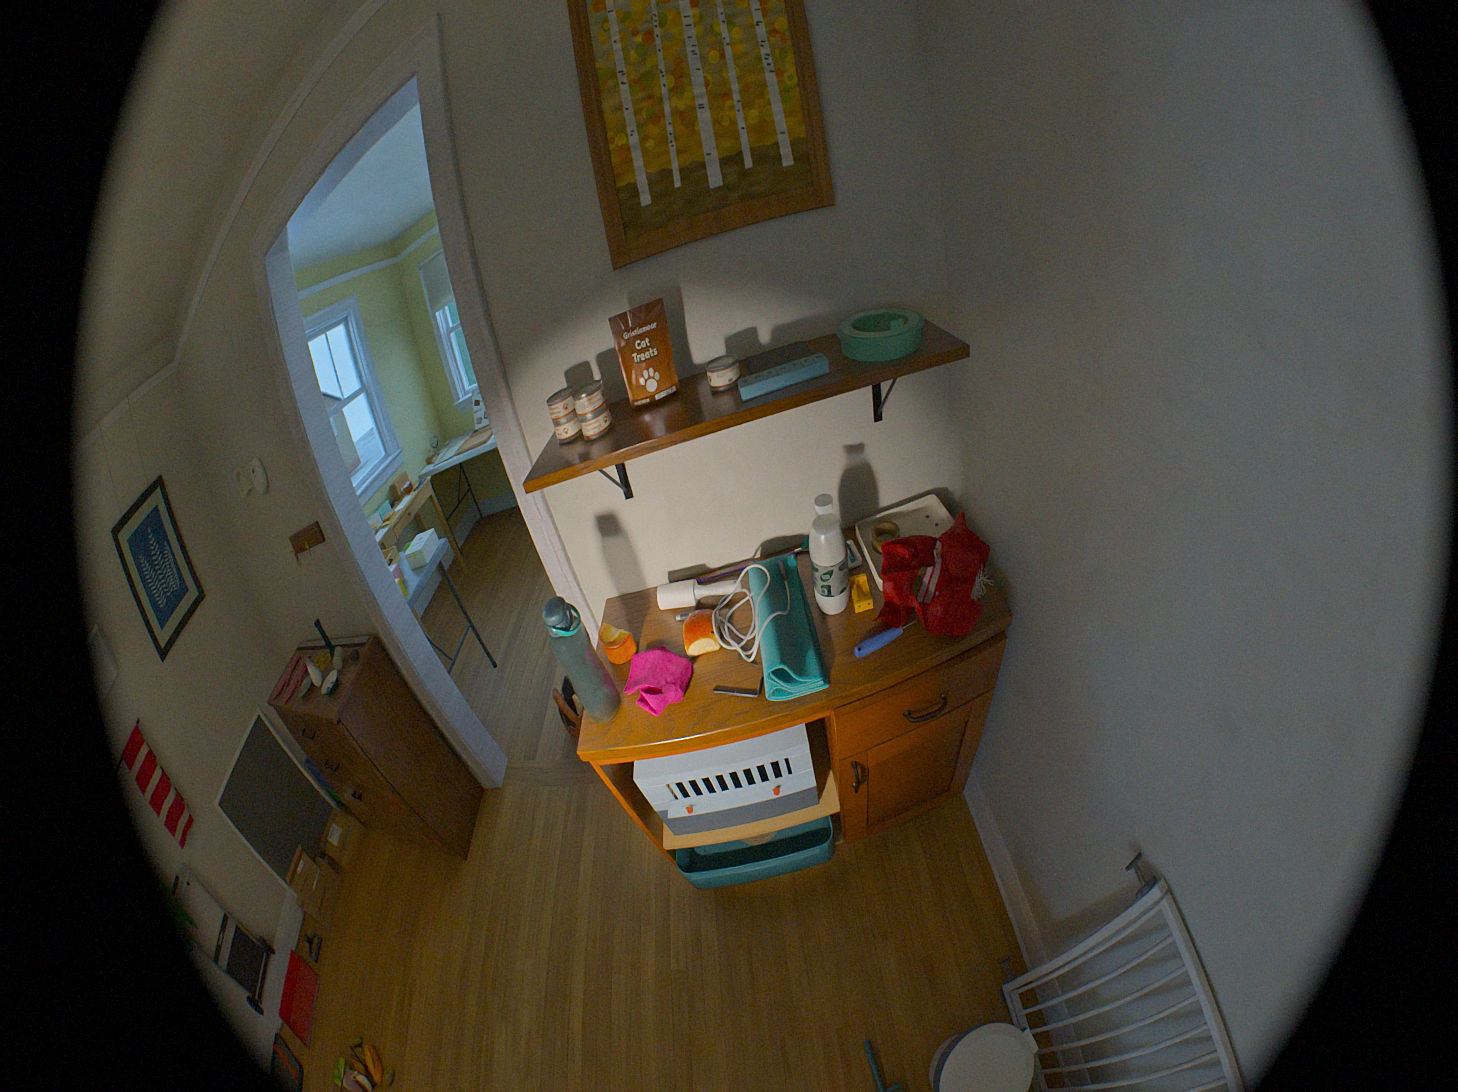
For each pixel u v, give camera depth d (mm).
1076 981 394
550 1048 563
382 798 862
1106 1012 259
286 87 354
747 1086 537
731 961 863
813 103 708
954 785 999
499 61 583
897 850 1047
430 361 2980
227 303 464
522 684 1884
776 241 820
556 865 1127
